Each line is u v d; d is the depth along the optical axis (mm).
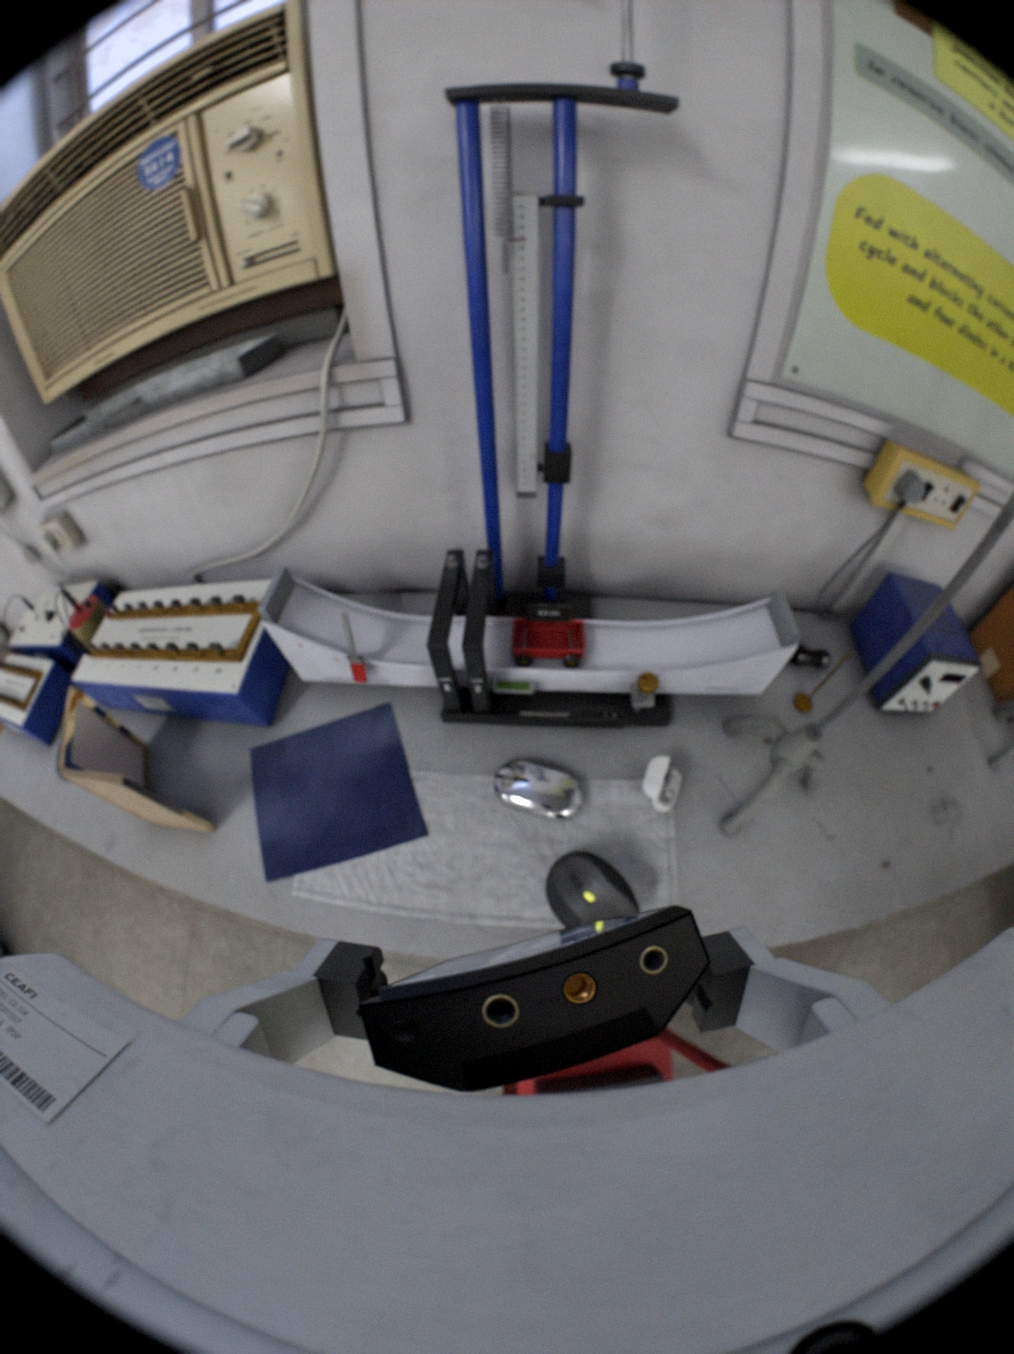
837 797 458
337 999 66
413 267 298
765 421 399
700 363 363
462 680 523
